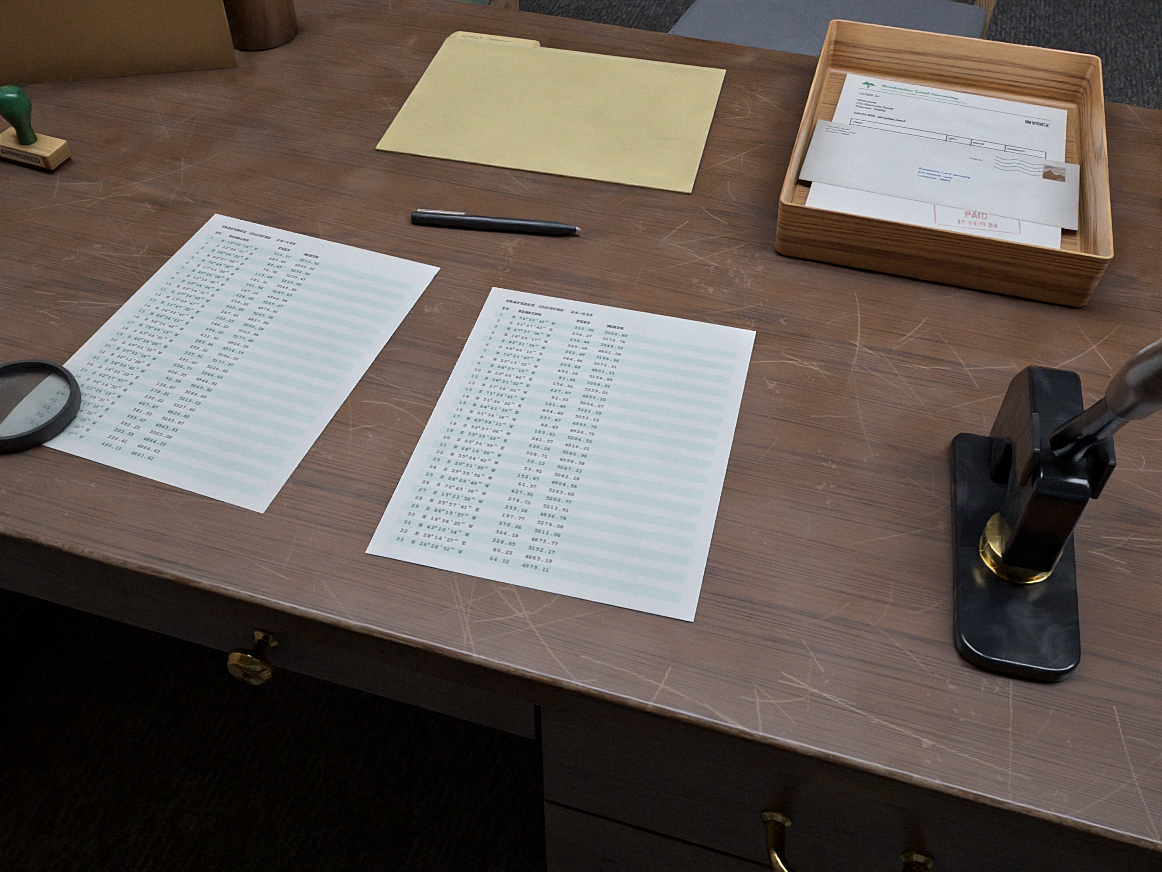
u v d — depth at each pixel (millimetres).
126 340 855
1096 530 740
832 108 1094
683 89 1115
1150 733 638
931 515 747
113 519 736
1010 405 727
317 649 755
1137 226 972
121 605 796
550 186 1003
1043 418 663
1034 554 670
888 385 832
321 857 1341
